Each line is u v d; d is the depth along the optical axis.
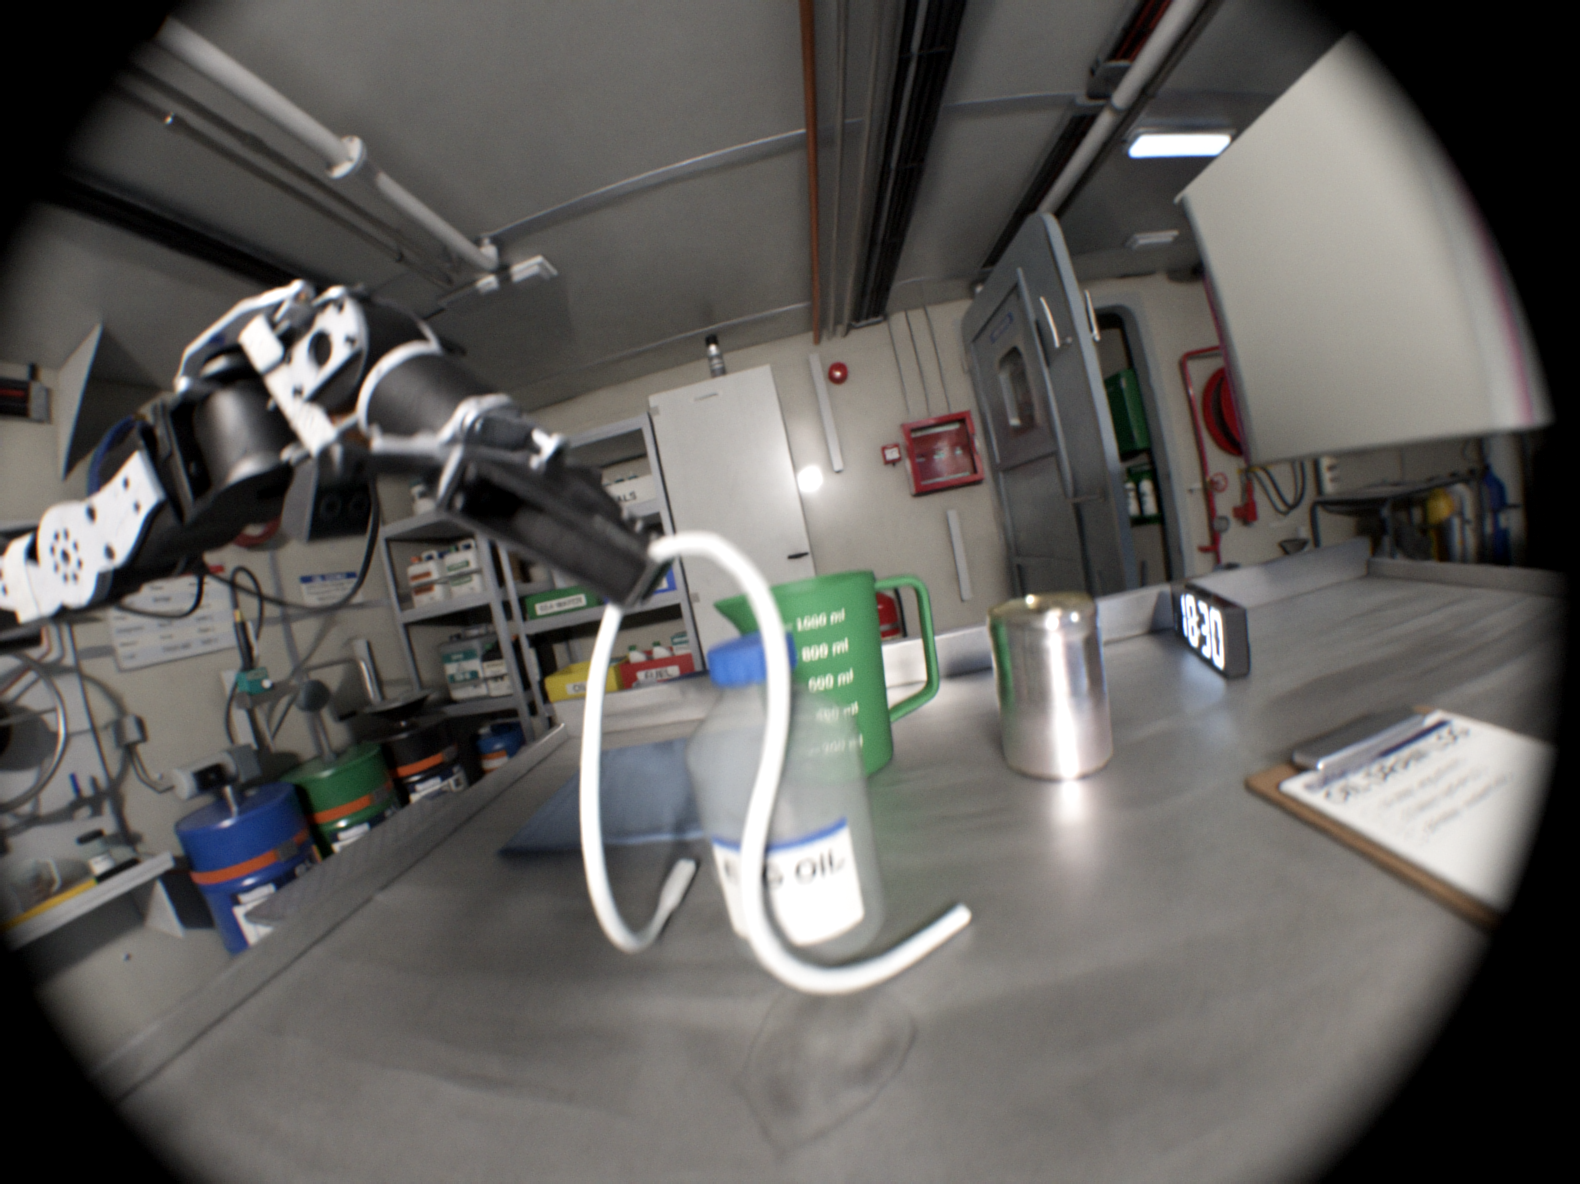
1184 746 0.284
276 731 1.258
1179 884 0.181
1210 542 2.227
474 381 0.206
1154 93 0.849
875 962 0.183
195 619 1.321
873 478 2.429
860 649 0.355
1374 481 2.031
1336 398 0.298
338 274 1.138
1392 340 0.234
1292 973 0.119
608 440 2.143
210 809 1.164
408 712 1.883
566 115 0.888
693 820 0.346
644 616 2.647
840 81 0.865
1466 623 0.268
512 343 1.843
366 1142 0.124
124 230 0.652
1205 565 2.241
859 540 2.467
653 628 2.647
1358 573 0.466
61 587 0.185
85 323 0.820
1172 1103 0.099
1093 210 1.549
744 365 2.453
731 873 0.199
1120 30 0.736
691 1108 0.141
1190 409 2.176
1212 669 0.377
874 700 0.365
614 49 0.753
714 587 2.050
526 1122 0.138
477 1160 0.122
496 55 0.696
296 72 0.567
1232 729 0.281
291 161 0.681
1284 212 0.287
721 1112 0.138
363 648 1.979
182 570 0.256
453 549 2.265
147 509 0.186
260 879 1.083
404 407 0.191
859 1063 0.148
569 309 1.710
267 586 1.619
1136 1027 0.128
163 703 1.170
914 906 0.222
